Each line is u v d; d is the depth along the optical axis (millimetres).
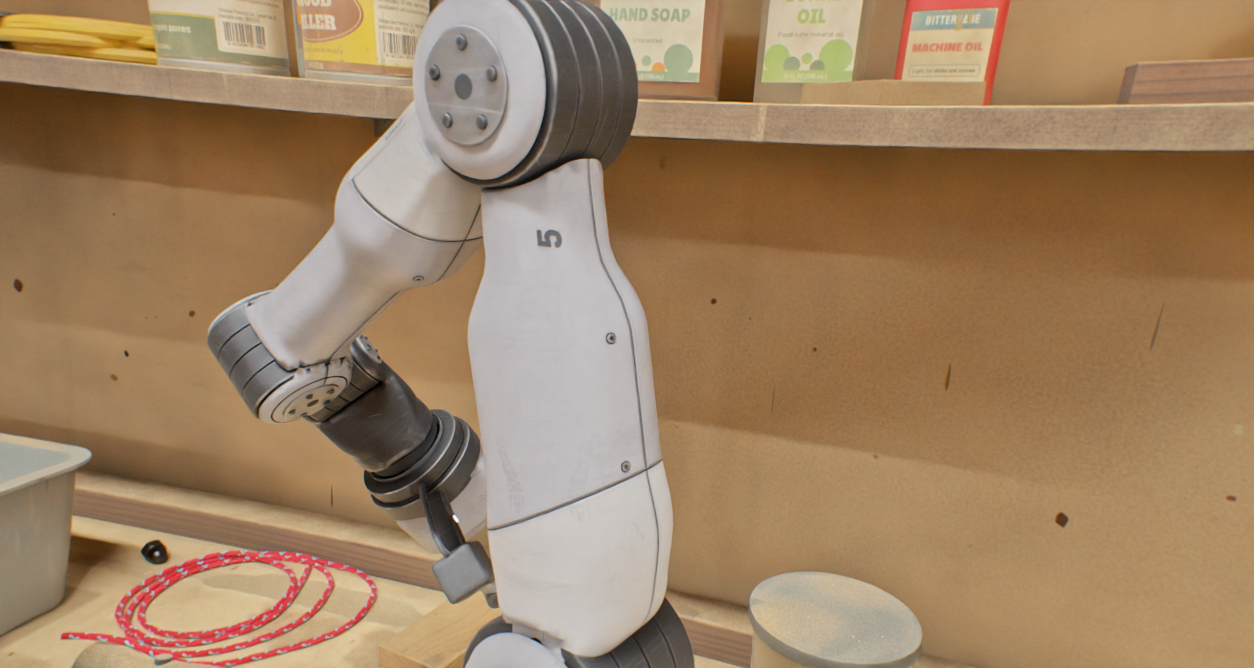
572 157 314
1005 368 653
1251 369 606
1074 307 629
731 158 683
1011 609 694
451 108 306
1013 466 668
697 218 703
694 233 707
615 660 338
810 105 425
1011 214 628
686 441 753
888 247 659
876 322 675
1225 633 650
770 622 590
